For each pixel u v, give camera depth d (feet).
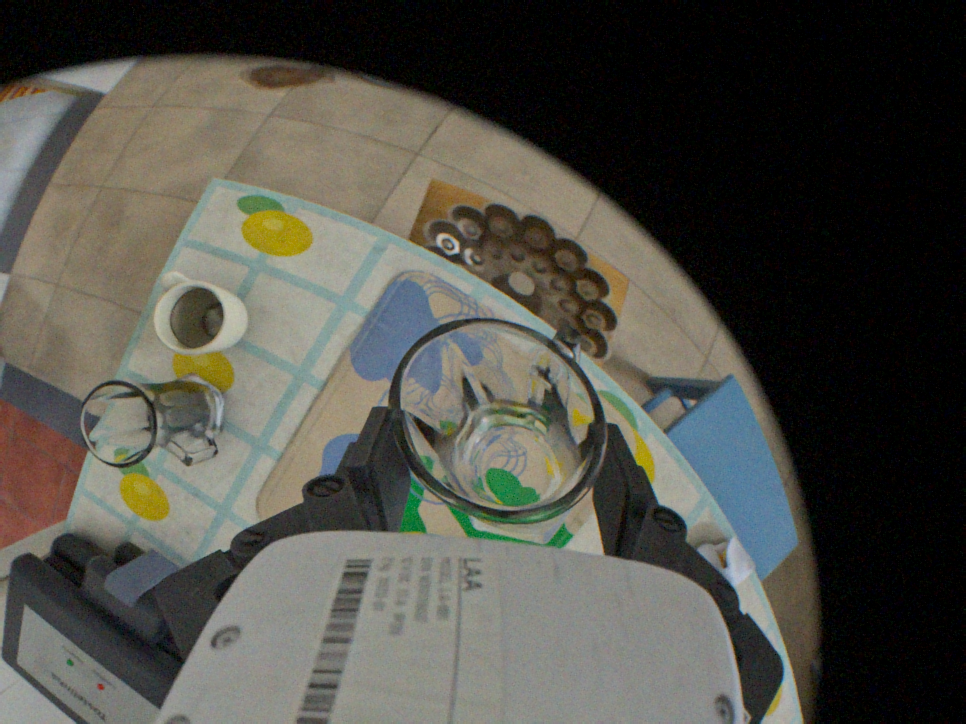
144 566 1.394
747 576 0.561
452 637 0.197
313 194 2.215
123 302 3.535
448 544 0.247
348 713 0.193
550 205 1.270
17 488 5.487
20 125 2.258
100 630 1.419
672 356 1.455
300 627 0.241
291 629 0.243
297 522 0.375
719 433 0.887
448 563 0.233
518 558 0.219
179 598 0.378
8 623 1.656
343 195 2.122
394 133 1.442
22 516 5.696
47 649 1.597
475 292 0.699
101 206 2.934
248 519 1.343
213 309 1.016
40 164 2.704
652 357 1.599
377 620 0.222
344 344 0.942
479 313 0.725
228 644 0.261
